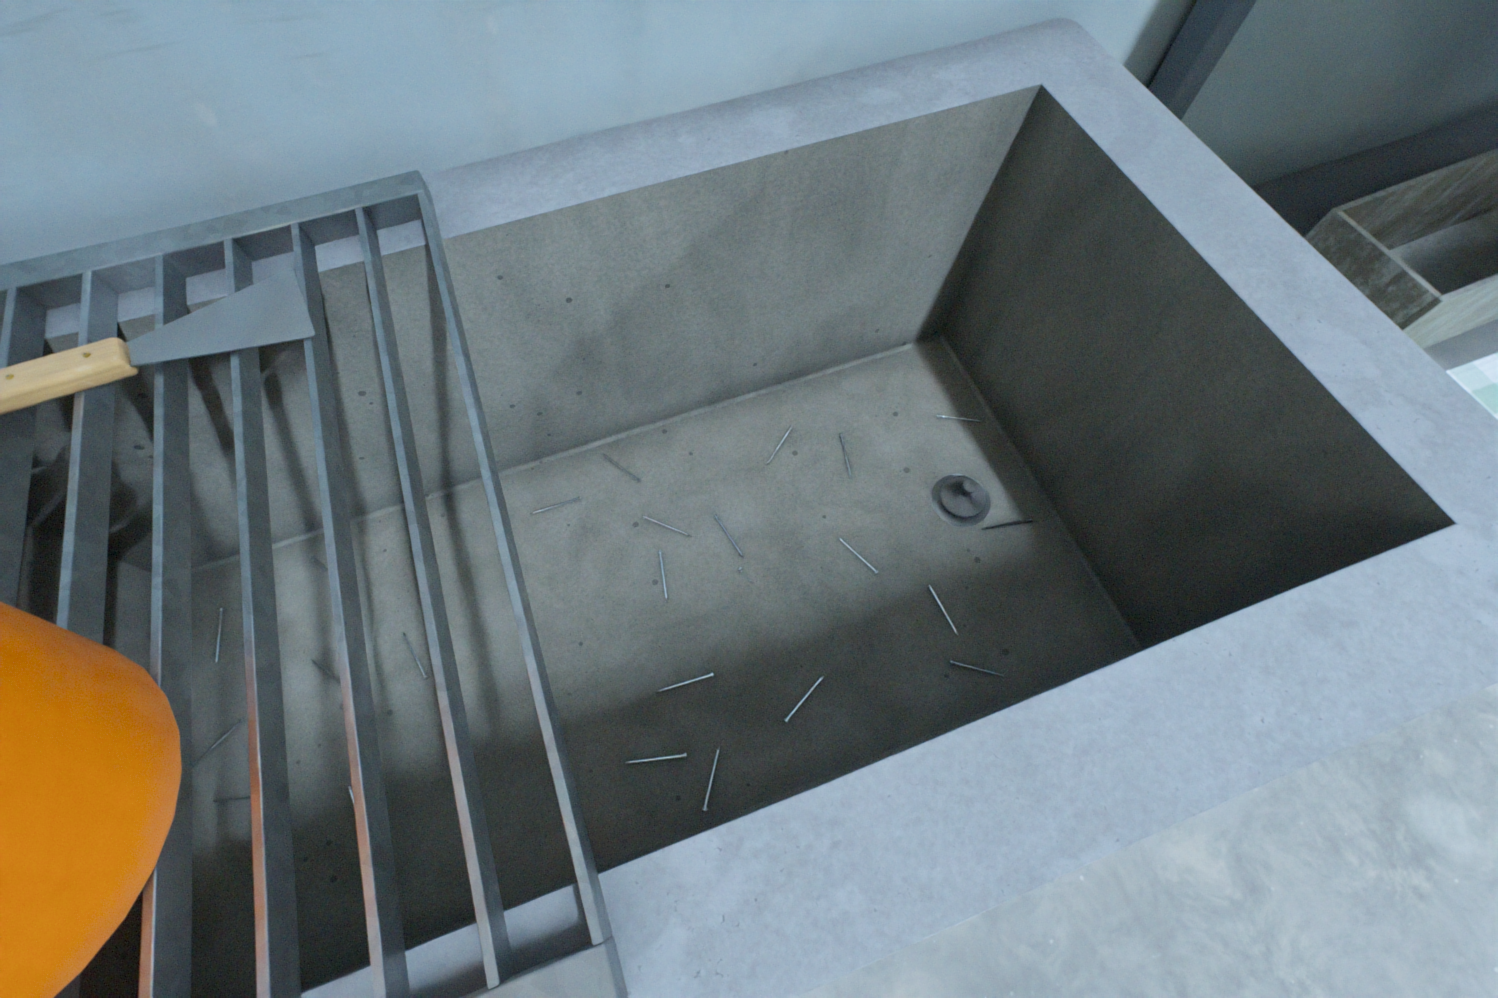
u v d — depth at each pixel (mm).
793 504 833
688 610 776
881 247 739
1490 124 1055
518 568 403
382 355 458
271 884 323
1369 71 912
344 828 682
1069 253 654
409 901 652
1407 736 831
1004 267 758
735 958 323
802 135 590
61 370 435
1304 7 770
